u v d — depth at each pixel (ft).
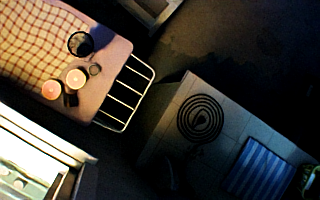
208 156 3.380
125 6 5.201
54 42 2.904
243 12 6.514
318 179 3.747
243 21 6.527
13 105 2.734
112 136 4.795
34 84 2.884
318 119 7.283
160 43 6.091
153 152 3.216
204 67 6.363
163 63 6.136
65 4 2.906
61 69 2.943
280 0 6.752
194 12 6.225
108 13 5.786
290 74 6.945
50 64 2.912
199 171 3.367
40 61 2.884
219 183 3.444
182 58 6.228
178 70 6.225
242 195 3.502
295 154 3.705
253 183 3.524
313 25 7.056
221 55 6.444
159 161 3.240
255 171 3.521
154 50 6.071
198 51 6.306
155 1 4.955
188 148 3.311
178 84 3.481
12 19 2.776
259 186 3.555
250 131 3.496
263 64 6.727
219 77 6.465
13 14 2.774
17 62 2.824
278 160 3.604
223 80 6.494
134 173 3.118
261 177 3.552
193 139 3.319
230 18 6.442
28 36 2.833
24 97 3.445
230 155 3.451
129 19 5.900
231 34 6.472
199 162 3.358
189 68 6.281
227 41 6.458
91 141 3.424
